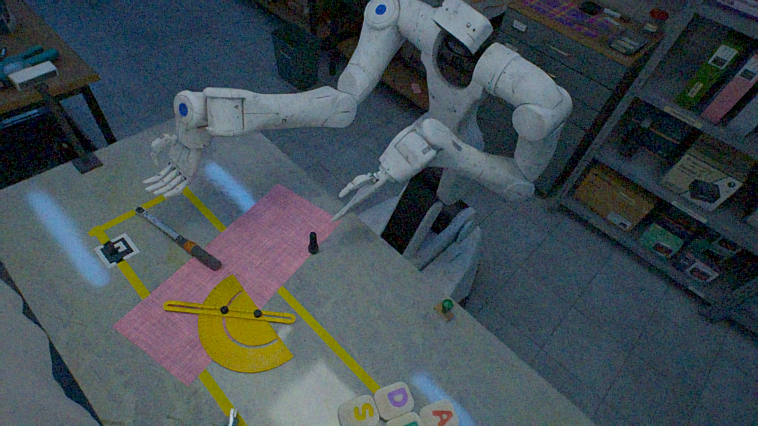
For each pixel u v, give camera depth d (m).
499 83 0.957
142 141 1.318
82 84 1.541
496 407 0.954
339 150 2.518
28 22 1.688
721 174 1.770
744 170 1.791
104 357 0.922
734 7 1.474
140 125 2.449
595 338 1.962
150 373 0.913
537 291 2.080
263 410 0.895
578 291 2.108
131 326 0.968
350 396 0.932
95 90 2.583
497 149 2.457
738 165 1.862
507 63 0.940
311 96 1.035
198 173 1.267
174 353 0.942
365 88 1.112
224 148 1.341
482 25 0.899
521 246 2.239
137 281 1.036
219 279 1.063
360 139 2.598
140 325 0.971
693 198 1.895
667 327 2.043
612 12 2.021
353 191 2.335
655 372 1.895
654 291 2.163
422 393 0.954
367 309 1.062
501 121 2.373
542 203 2.448
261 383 0.927
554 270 2.169
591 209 2.290
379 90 2.924
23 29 1.657
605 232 2.241
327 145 2.532
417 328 1.047
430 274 1.622
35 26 1.678
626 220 2.179
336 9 2.615
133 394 0.885
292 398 0.915
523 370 1.014
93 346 0.934
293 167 1.327
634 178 1.981
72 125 1.992
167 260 1.080
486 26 0.903
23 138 1.955
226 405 0.892
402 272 1.140
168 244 1.109
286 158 1.347
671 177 1.909
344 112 1.094
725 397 1.864
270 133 2.537
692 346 1.997
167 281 1.044
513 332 1.931
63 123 1.112
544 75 0.928
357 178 0.988
